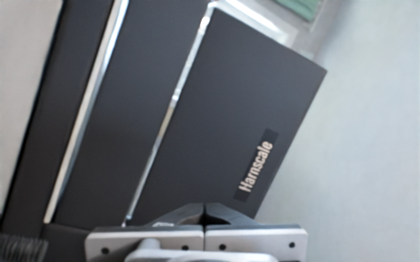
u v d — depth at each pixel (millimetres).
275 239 127
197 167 442
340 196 2057
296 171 2570
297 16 2625
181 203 455
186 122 417
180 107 409
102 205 422
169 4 360
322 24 2735
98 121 380
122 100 381
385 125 1909
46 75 345
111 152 400
